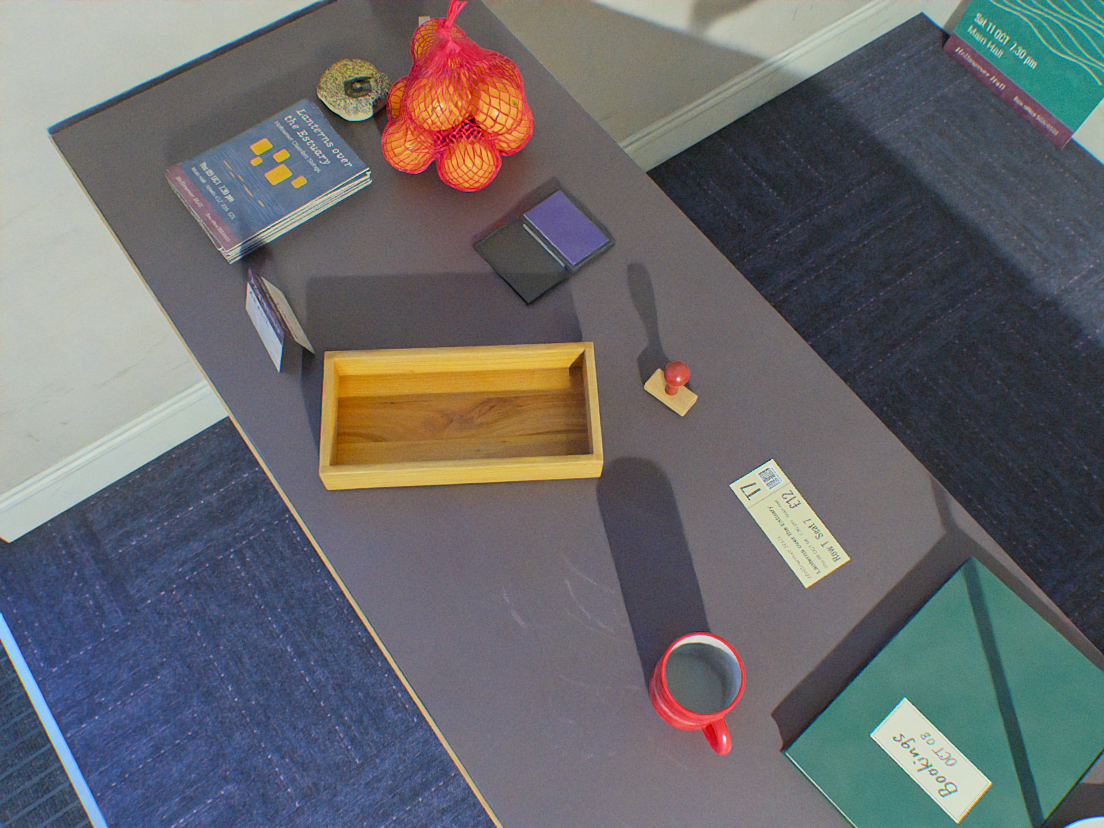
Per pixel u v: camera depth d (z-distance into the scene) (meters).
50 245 1.466
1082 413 2.162
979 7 2.477
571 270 1.214
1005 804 0.949
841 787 0.951
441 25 1.102
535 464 1.052
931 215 2.384
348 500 1.084
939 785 0.954
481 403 1.127
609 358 1.170
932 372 2.197
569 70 1.927
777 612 1.043
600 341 1.179
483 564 1.057
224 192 1.224
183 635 1.902
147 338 1.773
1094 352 2.230
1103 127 2.411
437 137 1.307
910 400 2.165
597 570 1.057
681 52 2.128
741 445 1.125
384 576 1.048
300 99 1.329
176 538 1.985
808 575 1.060
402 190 1.268
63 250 1.489
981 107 2.537
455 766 1.812
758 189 2.404
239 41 1.389
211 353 1.158
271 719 1.839
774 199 2.392
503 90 1.131
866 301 2.273
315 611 1.929
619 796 0.960
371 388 1.132
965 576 1.046
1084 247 2.355
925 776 0.957
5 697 1.839
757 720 0.995
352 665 1.886
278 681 1.869
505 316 1.191
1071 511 2.062
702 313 1.200
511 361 1.130
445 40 1.113
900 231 2.361
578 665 1.013
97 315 1.646
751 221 2.362
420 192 1.267
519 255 1.227
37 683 1.856
